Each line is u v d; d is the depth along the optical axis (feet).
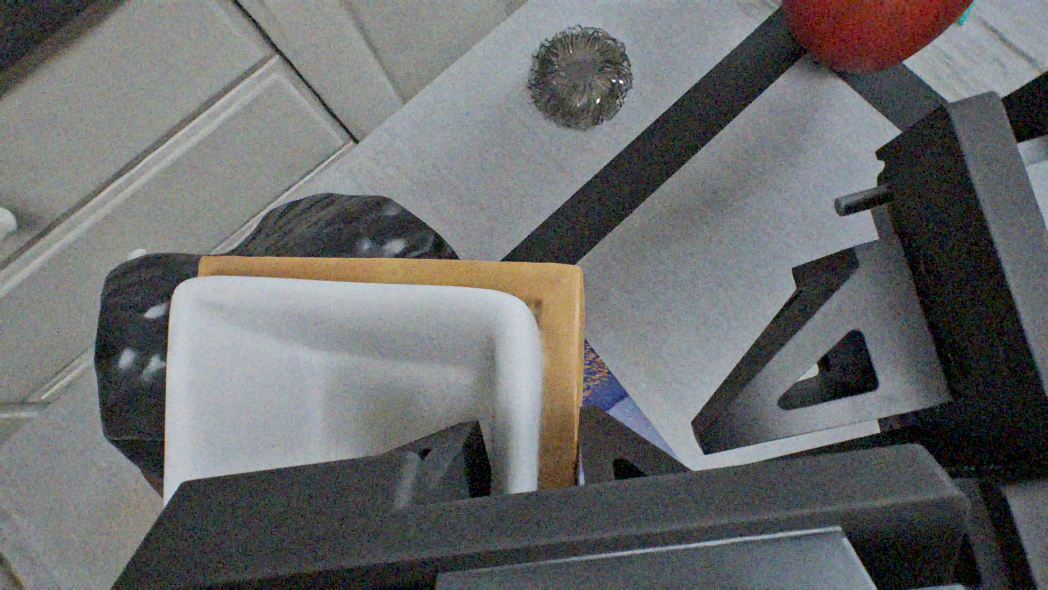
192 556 0.212
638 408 1.282
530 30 1.456
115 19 1.219
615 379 1.296
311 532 0.213
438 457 0.307
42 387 2.084
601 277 1.339
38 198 1.436
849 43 1.133
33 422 1.402
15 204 1.408
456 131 1.429
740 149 1.360
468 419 0.425
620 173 1.375
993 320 0.300
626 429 0.358
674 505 0.197
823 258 0.427
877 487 0.190
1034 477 0.282
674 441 1.266
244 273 0.452
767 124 1.364
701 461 1.255
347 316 0.370
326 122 1.940
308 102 1.809
